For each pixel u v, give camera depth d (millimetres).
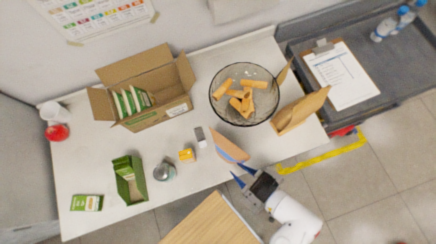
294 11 949
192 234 822
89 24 664
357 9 1067
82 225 804
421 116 1751
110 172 858
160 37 818
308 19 1002
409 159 1657
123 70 766
